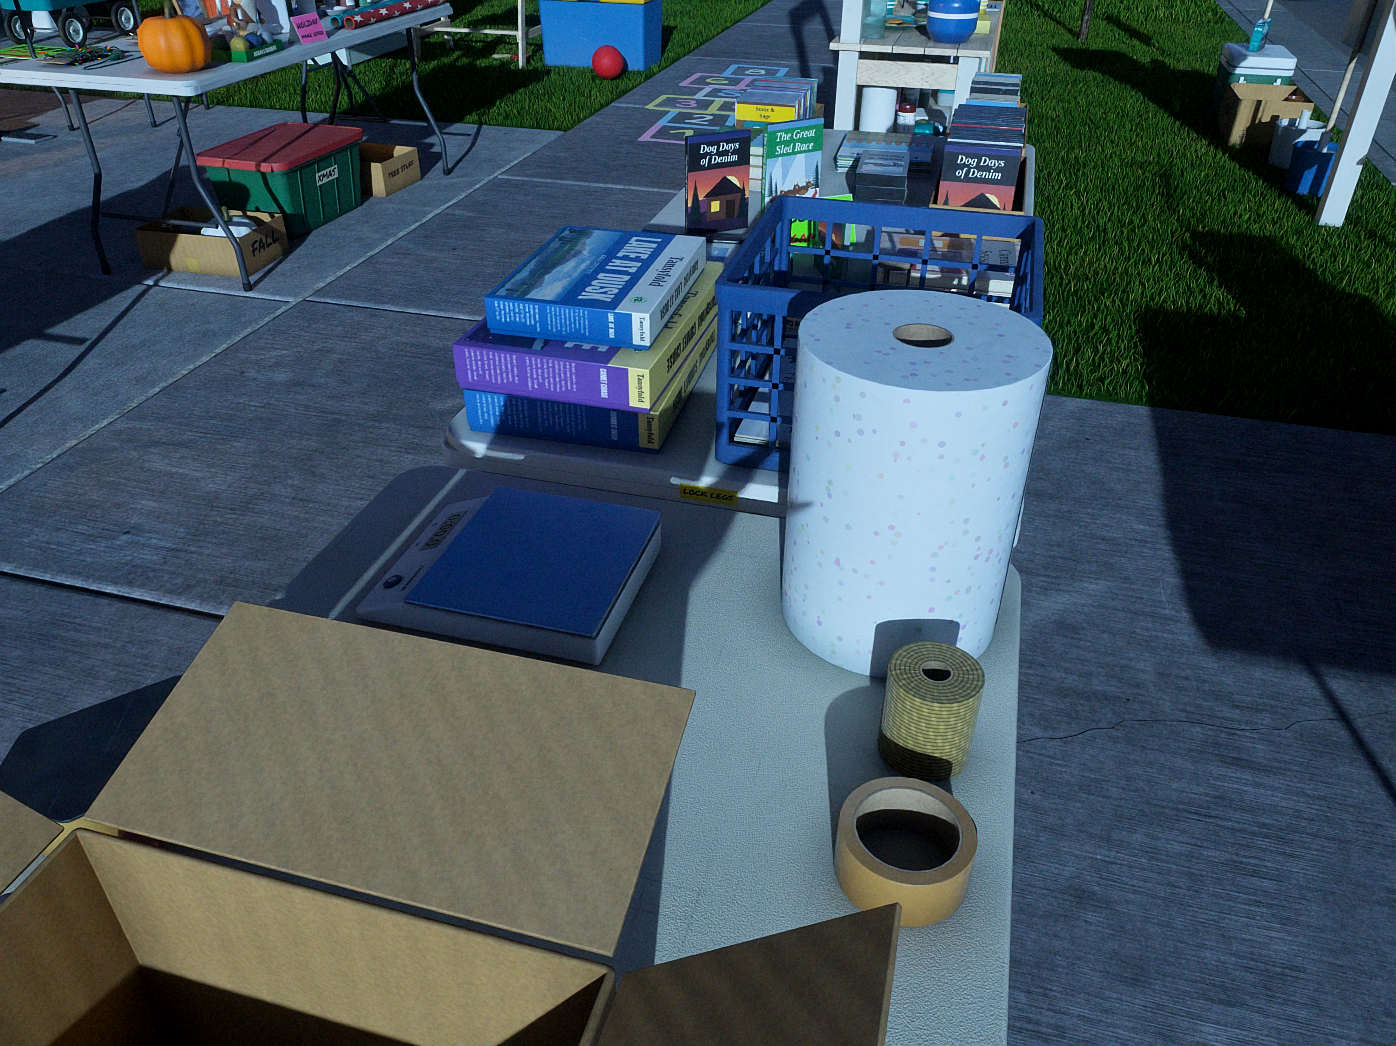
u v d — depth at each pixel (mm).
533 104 6325
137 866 546
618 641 1041
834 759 911
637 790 538
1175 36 8500
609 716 569
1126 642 2182
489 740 563
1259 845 1749
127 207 4611
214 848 530
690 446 1368
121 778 562
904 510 892
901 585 935
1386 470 2771
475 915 499
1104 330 3526
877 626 965
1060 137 5692
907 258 1480
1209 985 1537
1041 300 1160
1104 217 4483
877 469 879
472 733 567
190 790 554
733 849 831
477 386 1361
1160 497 2655
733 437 1369
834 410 879
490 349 1323
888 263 1585
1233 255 4130
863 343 904
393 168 4764
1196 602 2296
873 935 394
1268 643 2182
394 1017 559
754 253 1345
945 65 3750
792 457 976
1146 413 3034
